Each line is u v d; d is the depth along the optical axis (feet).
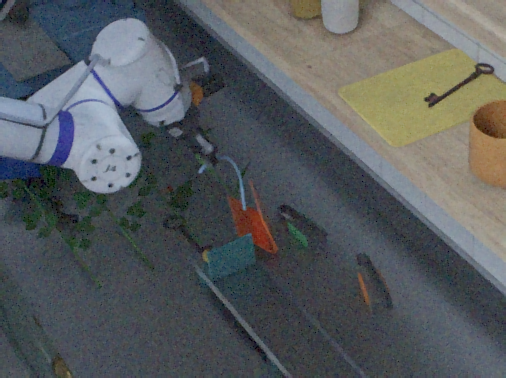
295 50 6.068
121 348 6.770
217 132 8.363
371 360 6.641
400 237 7.439
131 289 7.146
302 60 5.994
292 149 8.183
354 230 7.504
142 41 5.902
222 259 6.921
